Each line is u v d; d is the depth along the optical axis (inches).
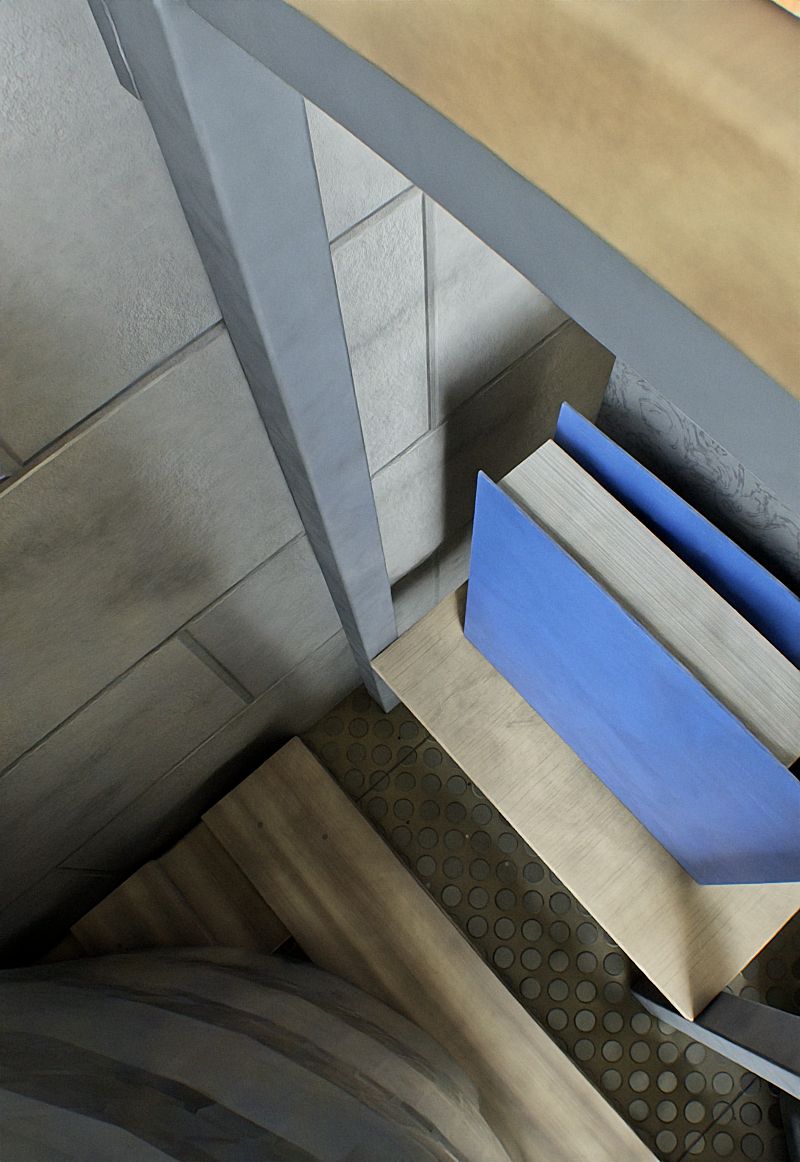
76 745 22.64
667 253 3.81
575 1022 34.29
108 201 10.83
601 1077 33.52
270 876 31.29
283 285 11.60
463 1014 29.48
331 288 12.39
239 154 9.34
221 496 18.36
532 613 21.60
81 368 12.76
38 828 25.05
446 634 29.84
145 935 30.75
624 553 17.75
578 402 30.77
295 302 12.06
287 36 6.44
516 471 18.48
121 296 12.25
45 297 11.29
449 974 29.94
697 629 17.14
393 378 19.79
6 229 10.06
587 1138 27.93
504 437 28.05
